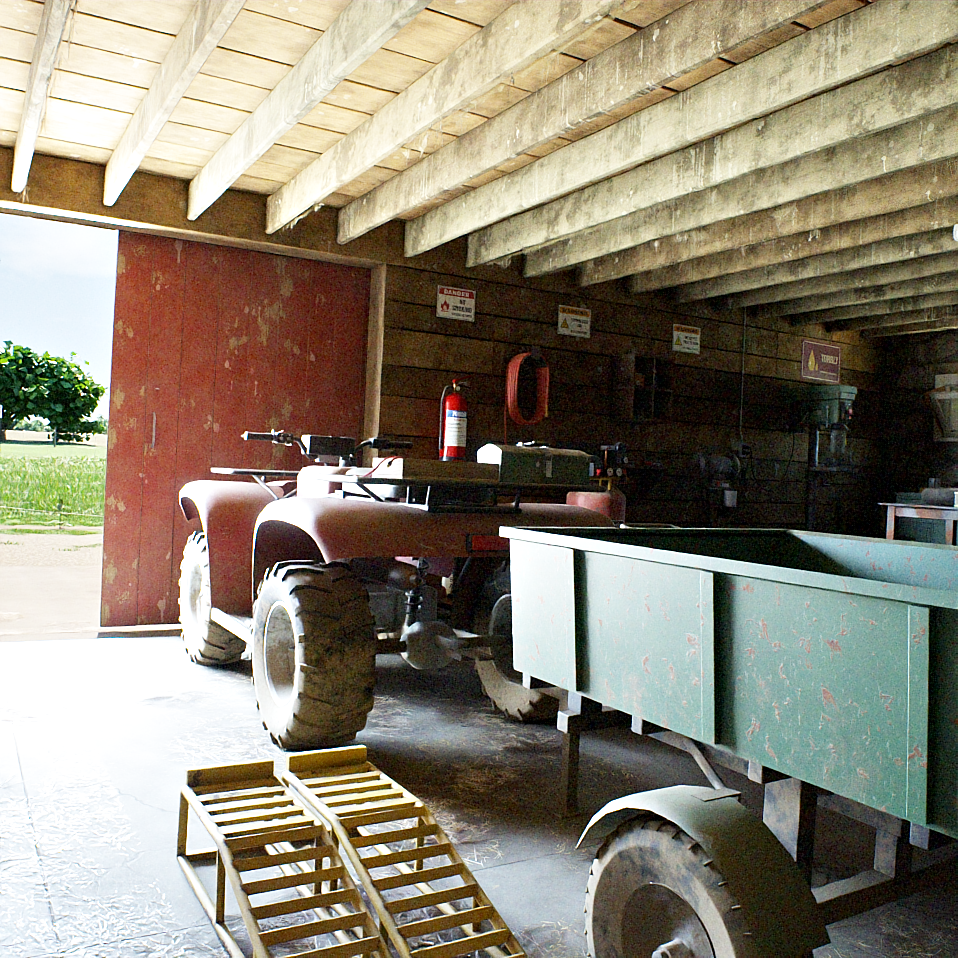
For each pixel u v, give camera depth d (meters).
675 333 6.116
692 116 3.096
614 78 2.832
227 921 1.763
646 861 1.357
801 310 6.135
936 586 1.988
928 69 2.750
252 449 4.964
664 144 3.218
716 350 6.321
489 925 1.803
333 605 2.751
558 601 1.803
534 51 2.515
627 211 4.026
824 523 6.953
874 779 1.185
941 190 3.554
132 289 4.621
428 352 5.179
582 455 3.085
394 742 3.002
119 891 1.857
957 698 1.078
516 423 5.497
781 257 4.772
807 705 1.278
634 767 2.850
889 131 3.315
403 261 5.087
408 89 3.218
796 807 1.400
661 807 1.321
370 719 3.262
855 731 1.209
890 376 7.200
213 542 3.711
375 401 5.092
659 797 1.340
